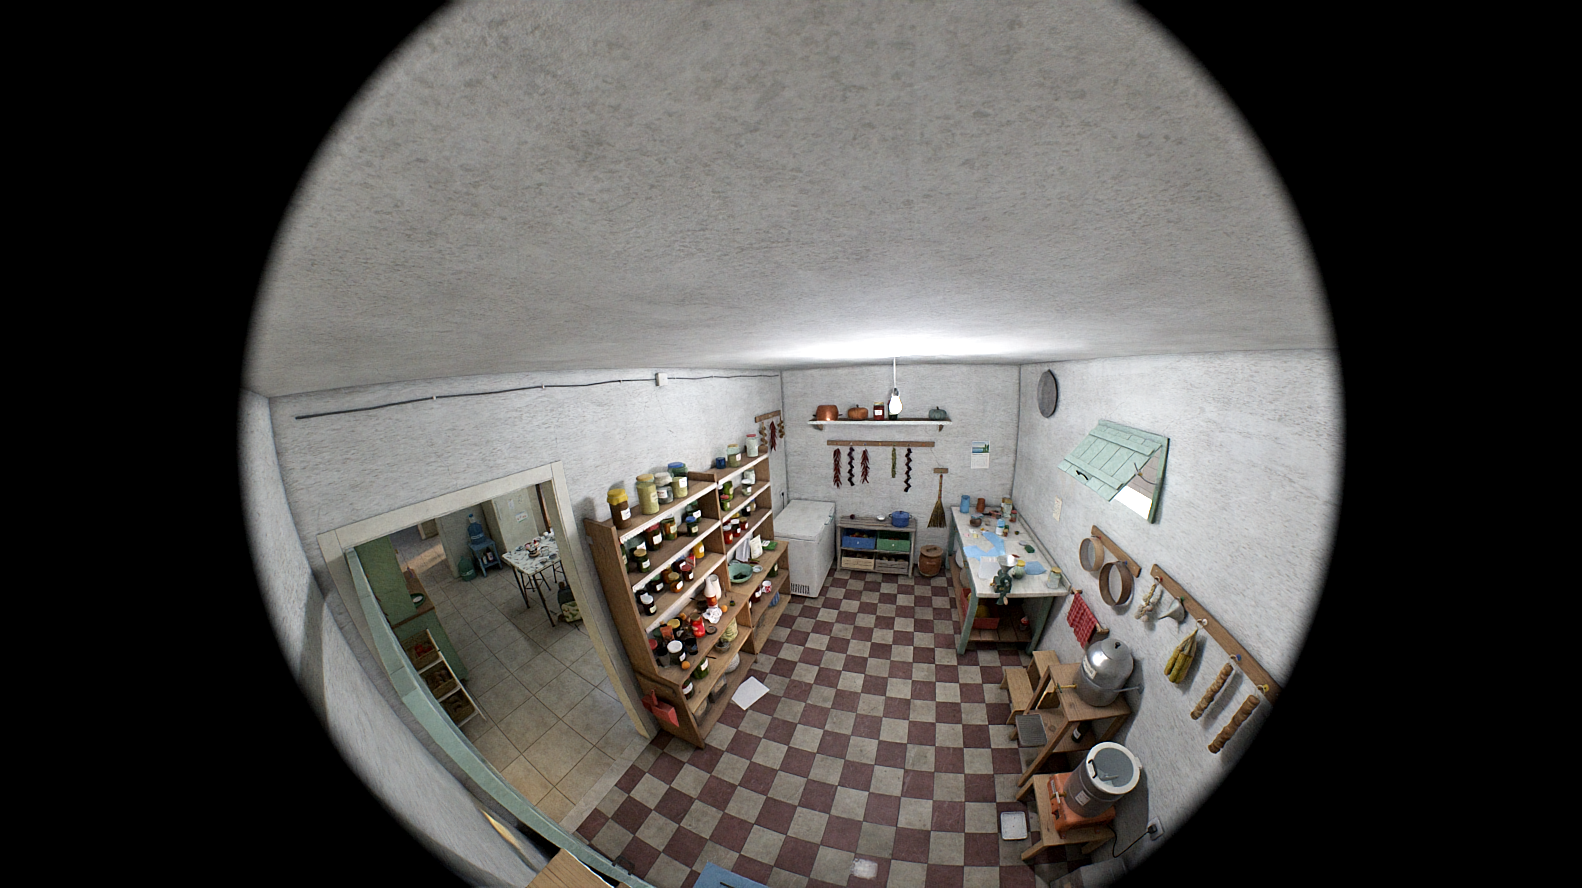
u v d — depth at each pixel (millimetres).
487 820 390
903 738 1579
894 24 60
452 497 797
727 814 1110
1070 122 85
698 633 1807
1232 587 462
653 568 1579
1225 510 566
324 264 78
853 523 3770
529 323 429
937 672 2113
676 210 202
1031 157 123
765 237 269
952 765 1294
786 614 3085
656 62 73
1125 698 833
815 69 86
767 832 1008
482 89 53
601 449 1531
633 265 296
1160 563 894
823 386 3841
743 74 87
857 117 117
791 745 1618
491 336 446
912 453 3620
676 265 316
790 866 806
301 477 300
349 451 454
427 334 320
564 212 168
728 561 2782
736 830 1012
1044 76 65
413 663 999
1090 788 560
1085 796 561
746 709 1932
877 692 2020
